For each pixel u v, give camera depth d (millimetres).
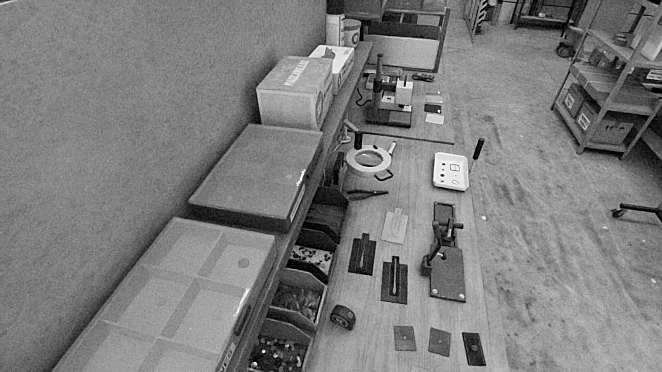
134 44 414
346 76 1057
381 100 1869
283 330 876
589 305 1939
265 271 482
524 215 2522
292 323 924
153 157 482
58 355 368
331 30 1127
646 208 2392
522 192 2726
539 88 4327
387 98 1879
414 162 1546
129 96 420
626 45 2875
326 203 1314
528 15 6473
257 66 778
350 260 1116
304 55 1120
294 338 896
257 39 756
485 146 3246
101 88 377
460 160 1532
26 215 314
